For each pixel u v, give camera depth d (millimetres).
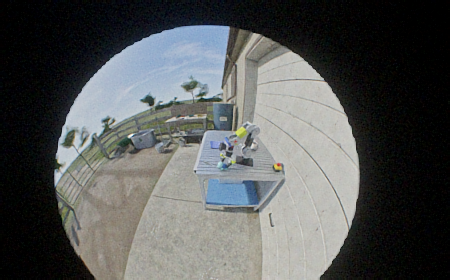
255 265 762
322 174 301
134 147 3380
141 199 1563
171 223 1265
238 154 961
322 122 229
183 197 1586
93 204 1361
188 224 1258
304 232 368
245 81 1039
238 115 2045
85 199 1432
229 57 1044
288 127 622
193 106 2467
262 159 892
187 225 1247
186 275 740
